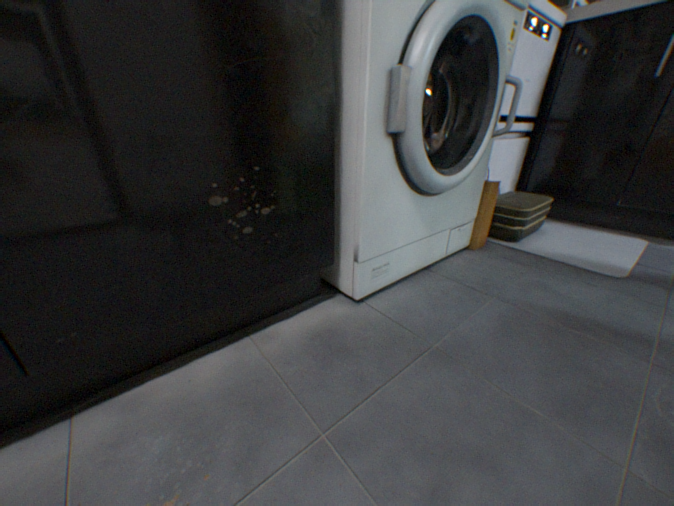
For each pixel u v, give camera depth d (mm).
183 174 405
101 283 387
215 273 488
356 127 558
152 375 525
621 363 555
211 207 446
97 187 351
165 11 337
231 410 460
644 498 355
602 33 1107
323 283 833
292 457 395
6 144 294
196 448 406
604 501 352
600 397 485
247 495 357
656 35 1011
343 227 679
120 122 344
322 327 650
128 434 425
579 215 1357
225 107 411
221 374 527
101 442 415
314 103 499
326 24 465
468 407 466
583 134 1224
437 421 444
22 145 301
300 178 533
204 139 408
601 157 1200
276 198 514
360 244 650
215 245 471
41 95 298
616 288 812
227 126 421
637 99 1082
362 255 668
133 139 357
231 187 455
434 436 422
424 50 524
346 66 536
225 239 479
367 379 516
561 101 1250
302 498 352
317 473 377
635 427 440
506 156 1233
